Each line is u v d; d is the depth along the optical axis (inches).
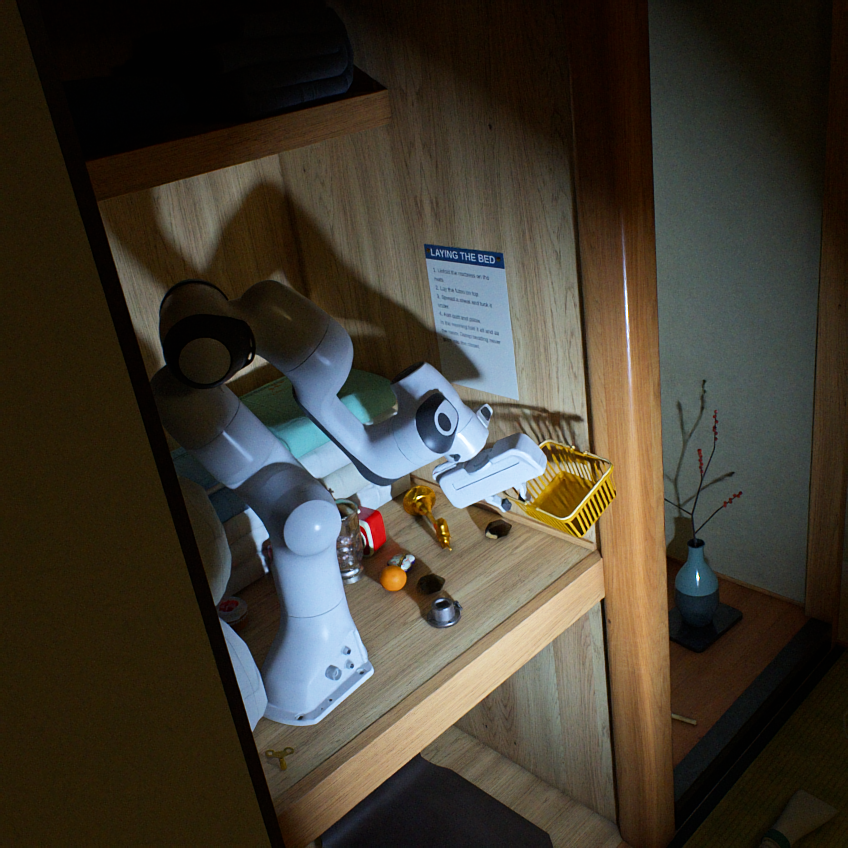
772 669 96.23
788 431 97.13
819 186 84.62
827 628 100.66
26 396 34.62
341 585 61.54
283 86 63.70
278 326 50.96
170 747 42.92
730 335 97.50
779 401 96.47
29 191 33.06
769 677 95.26
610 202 57.46
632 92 55.02
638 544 67.95
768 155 86.87
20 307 33.74
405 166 70.62
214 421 52.60
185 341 47.80
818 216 85.79
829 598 100.10
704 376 101.91
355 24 68.39
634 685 74.28
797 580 103.93
